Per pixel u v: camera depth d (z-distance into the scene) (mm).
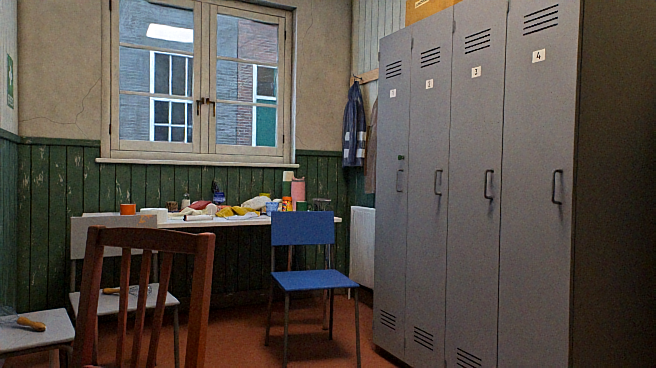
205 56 3458
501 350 1816
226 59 3536
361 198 3723
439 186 2141
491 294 1861
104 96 3163
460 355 2014
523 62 1734
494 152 1851
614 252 1661
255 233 3568
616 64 1633
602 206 1624
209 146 3489
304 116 3725
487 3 1895
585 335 1601
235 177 3484
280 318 3236
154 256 2362
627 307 1702
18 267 2890
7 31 2524
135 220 2321
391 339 2477
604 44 1601
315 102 3766
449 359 2077
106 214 2933
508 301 1786
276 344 2749
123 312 1104
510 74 1786
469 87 1978
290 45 3761
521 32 1744
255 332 2946
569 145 1565
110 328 2987
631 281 1709
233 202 3483
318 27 3759
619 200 1665
